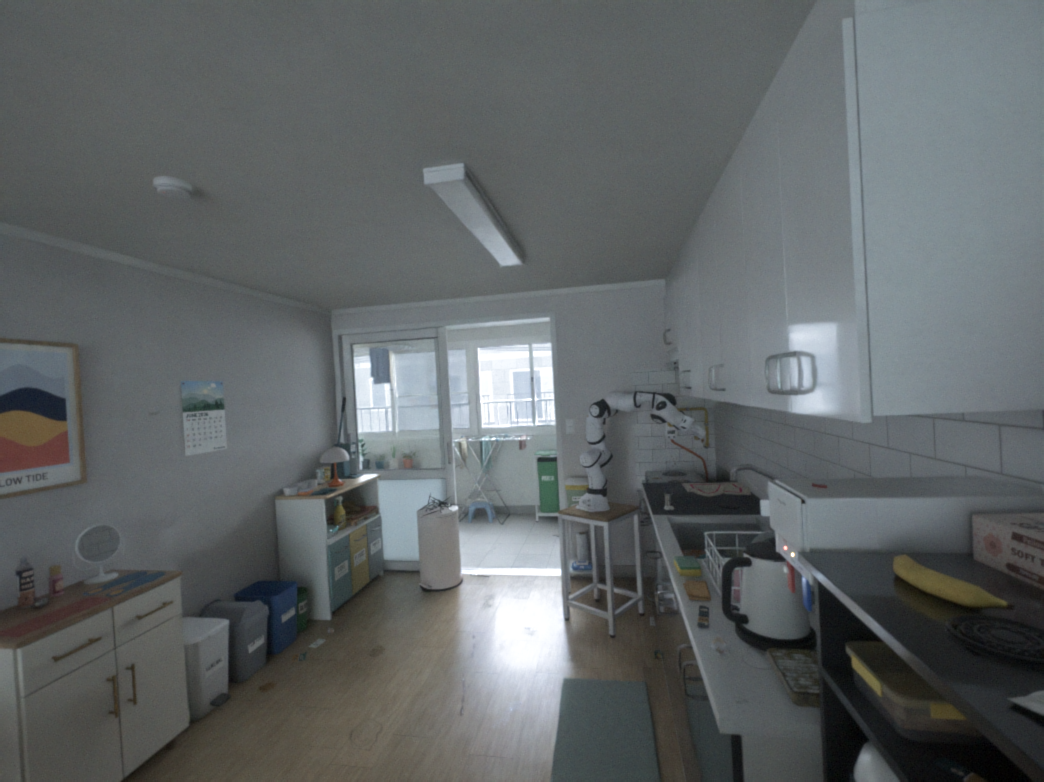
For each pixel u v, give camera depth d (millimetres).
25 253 2007
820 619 855
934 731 689
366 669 2697
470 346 5954
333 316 4212
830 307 968
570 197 1984
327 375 4119
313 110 1292
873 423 1430
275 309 3511
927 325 849
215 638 2435
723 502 2518
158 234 2151
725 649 1137
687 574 1599
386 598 3627
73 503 2136
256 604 2750
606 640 2864
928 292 848
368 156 1555
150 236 2171
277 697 2487
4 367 1911
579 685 2441
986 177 828
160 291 2608
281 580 3387
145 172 1581
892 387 862
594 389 3802
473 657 2759
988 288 831
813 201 1020
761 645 1145
